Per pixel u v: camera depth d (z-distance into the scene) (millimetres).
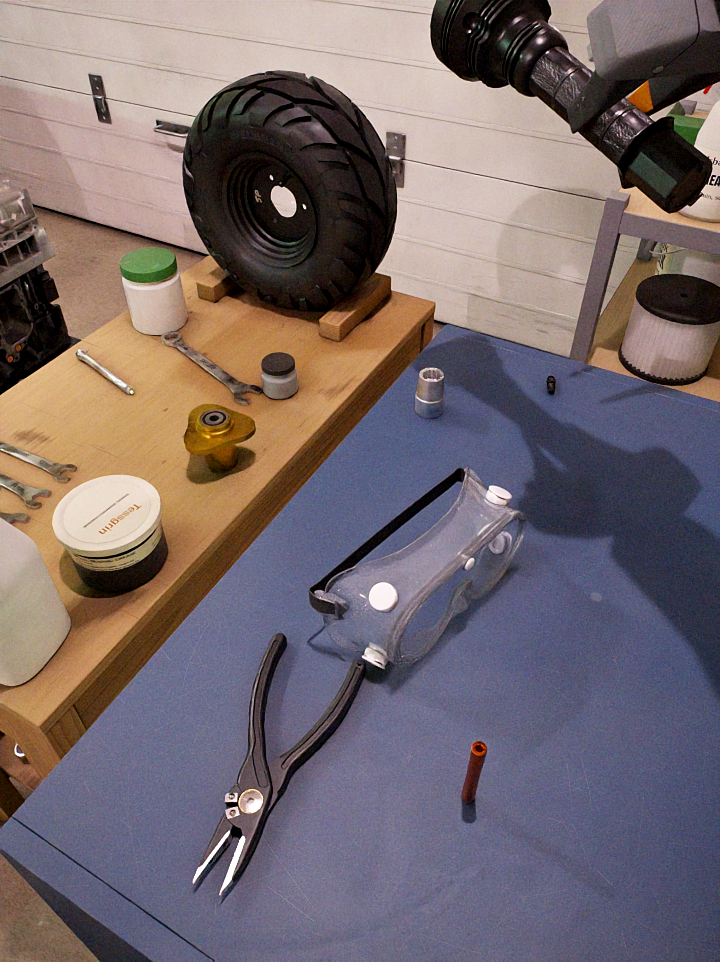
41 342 2098
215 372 1115
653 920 436
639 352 1546
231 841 469
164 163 2770
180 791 493
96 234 3122
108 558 781
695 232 1278
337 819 479
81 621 796
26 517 900
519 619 591
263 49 2288
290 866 459
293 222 1173
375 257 1132
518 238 2251
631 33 406
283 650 568
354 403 1126
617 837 470
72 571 846
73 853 465
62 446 1003
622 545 647
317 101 1020
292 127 1016
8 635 693
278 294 1212
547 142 2037
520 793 491
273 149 1049
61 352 2132
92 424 1037
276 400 1074
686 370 1525
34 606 714
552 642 575
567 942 428
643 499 687
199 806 485
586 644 574
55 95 2835
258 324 1222
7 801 1286
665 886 450
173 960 423
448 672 557
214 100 1064
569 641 576
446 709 535
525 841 469
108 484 836
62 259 2963
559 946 427
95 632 786
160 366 1137
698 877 453
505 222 2238
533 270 2287
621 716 530
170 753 512
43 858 463
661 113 1857
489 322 2483
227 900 445
